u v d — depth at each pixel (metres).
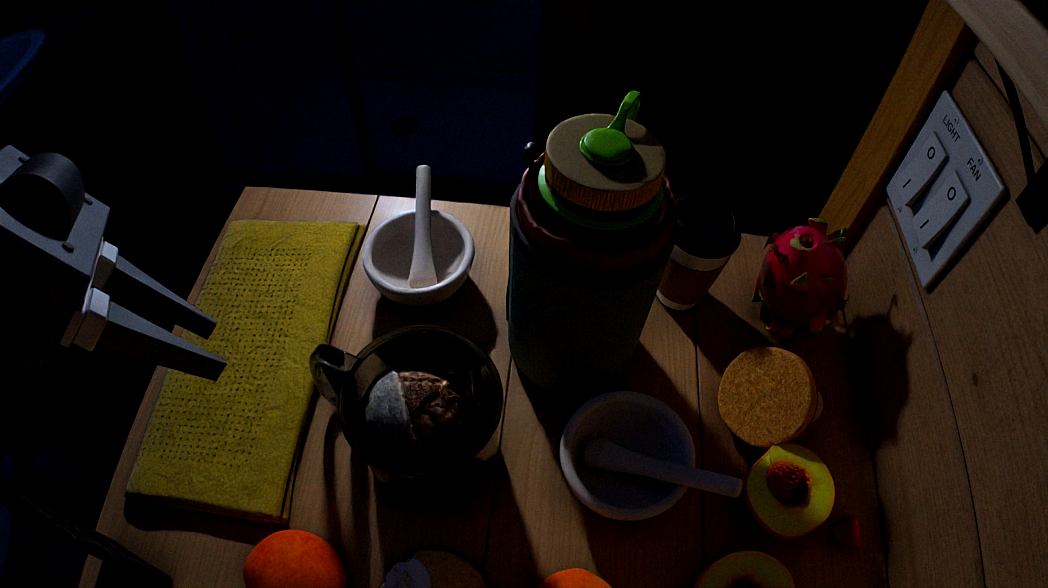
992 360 0.313
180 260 1.675
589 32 1.286
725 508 0.423
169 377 0.462
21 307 0.194
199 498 0.397
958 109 0.357
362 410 0.379
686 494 0.430
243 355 0.477
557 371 0.441
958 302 0.358
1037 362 0.269
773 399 0.426
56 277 0.200
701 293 0.502
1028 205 0.280
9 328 0.193
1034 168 0.280
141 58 1.301
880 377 0.457
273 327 0.495
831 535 0.407
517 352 0.465
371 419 0.367
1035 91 0.121
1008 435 0.286
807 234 0.430
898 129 0.431
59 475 1.158
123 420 1.347
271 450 0.426
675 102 1.504
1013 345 0.294
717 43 1.167
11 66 1.075
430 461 0.369
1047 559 0.226
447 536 0.406
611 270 0.341
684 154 1.436
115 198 1.332
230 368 0.469
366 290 0.534
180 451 0.420
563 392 0.467
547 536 0.409
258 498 0.402
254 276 0.528
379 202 0.601
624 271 0.345
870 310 0.488
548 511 0.420
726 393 0.454
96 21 1.102
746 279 0.557
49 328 0.205
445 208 0.598
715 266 0.464
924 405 0.385
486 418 0.450
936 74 0.371
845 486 0.431
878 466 0.436
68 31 1.027
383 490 0.425
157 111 1.473
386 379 0.378
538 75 1.381
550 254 0.345
